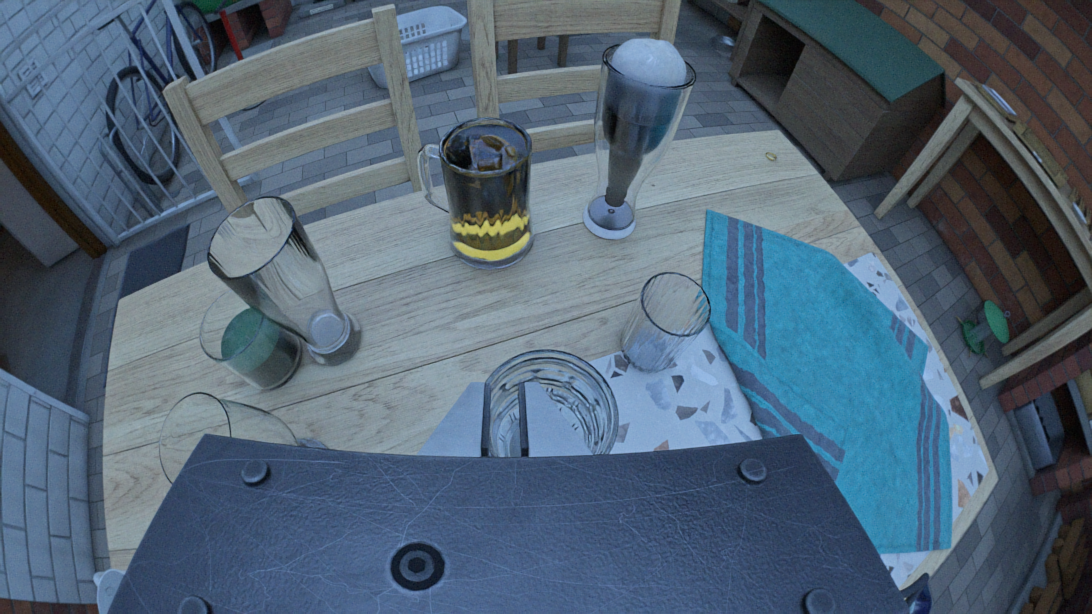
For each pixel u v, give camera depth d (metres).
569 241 0.498
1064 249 0.870
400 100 0.594
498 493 0.067
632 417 0.394
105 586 0.179
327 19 2.436
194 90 0.423
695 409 0.400
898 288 0.501
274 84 0.486
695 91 2.002
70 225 1.060
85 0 0.795
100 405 0.961
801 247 0.516
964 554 0.835
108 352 1.064
